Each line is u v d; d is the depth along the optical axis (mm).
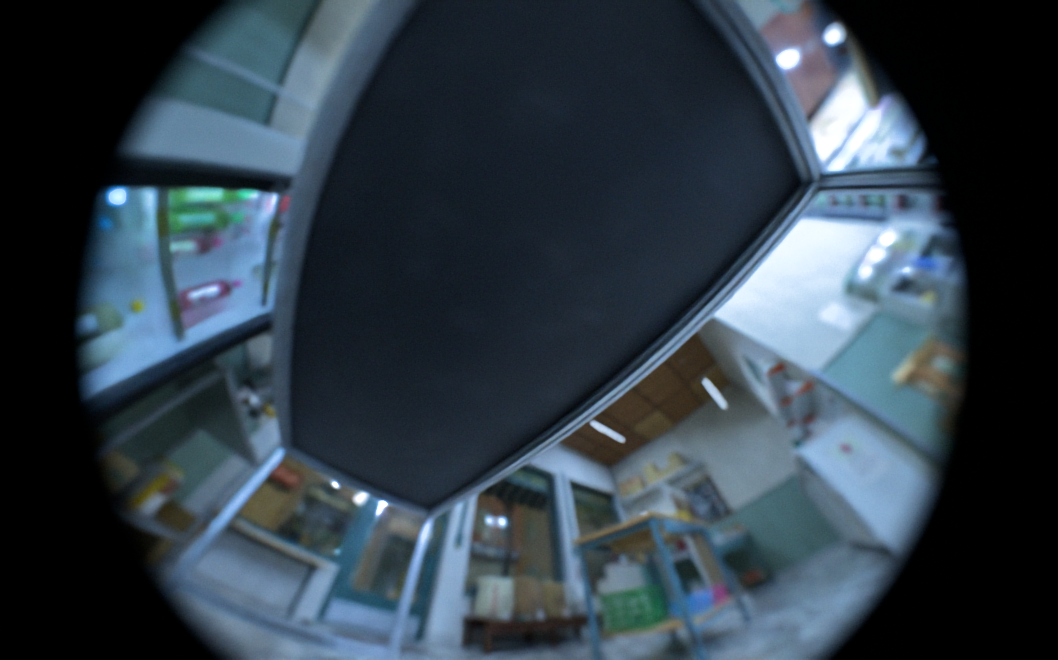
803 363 1264
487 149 241
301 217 247
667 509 3626
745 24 120
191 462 770
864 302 961
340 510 7233
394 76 188
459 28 164
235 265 579
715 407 4072
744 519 2464
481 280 326
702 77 179
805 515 1802
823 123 1442
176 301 282
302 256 294
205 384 455
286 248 268
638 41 167
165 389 537
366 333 371
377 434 522
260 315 570
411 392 440
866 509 561
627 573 2278
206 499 860
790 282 1624
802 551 1569
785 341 1473
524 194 269
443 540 2028
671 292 332
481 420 478
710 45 156
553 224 287
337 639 298
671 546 3092
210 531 277
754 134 205
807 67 1260
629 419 4432
